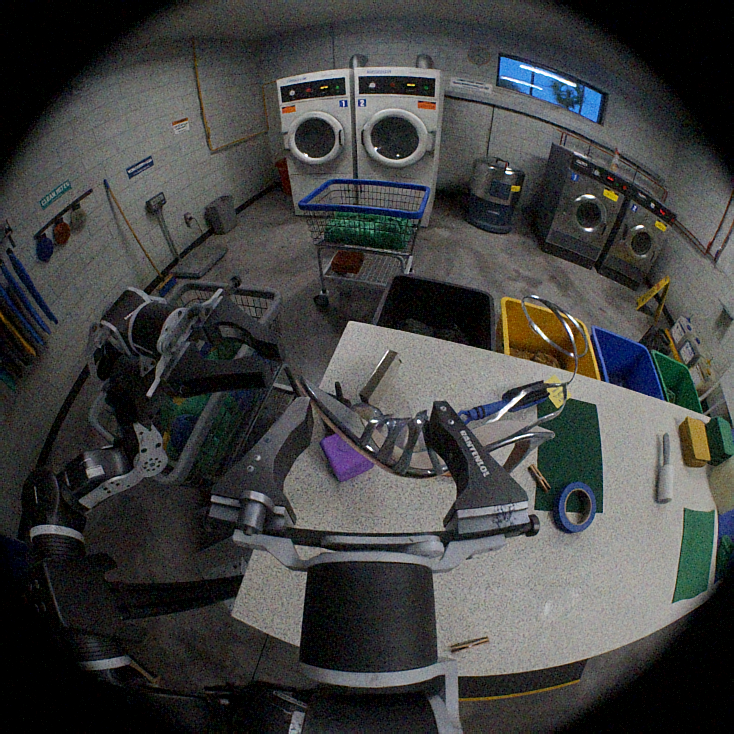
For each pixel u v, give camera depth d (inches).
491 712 17.69
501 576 14.60
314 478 19.85
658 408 21.14
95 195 49.87
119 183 57.66
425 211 105.11
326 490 19.30
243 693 2.99
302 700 2.52
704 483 13.42
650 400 21.94
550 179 90.58
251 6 27.91
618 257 87.68
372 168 94.92
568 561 14.19
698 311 58.40
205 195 105.50
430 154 83.66
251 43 66.43
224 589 18.87
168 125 63.41
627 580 11.19
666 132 38.64
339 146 87.46
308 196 56.95
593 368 32.08
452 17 45.25
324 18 53.30
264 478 5.05
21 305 33.98
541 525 16.51
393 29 60.61
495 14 31.81
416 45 67.27
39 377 45.54
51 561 3.89
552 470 19.08
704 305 53.68
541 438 7.95
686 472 15.39
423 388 24.34
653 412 20.94
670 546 11.19
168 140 68.34
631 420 20.82
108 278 70.13
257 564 15.66
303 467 20.35
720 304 42.34
